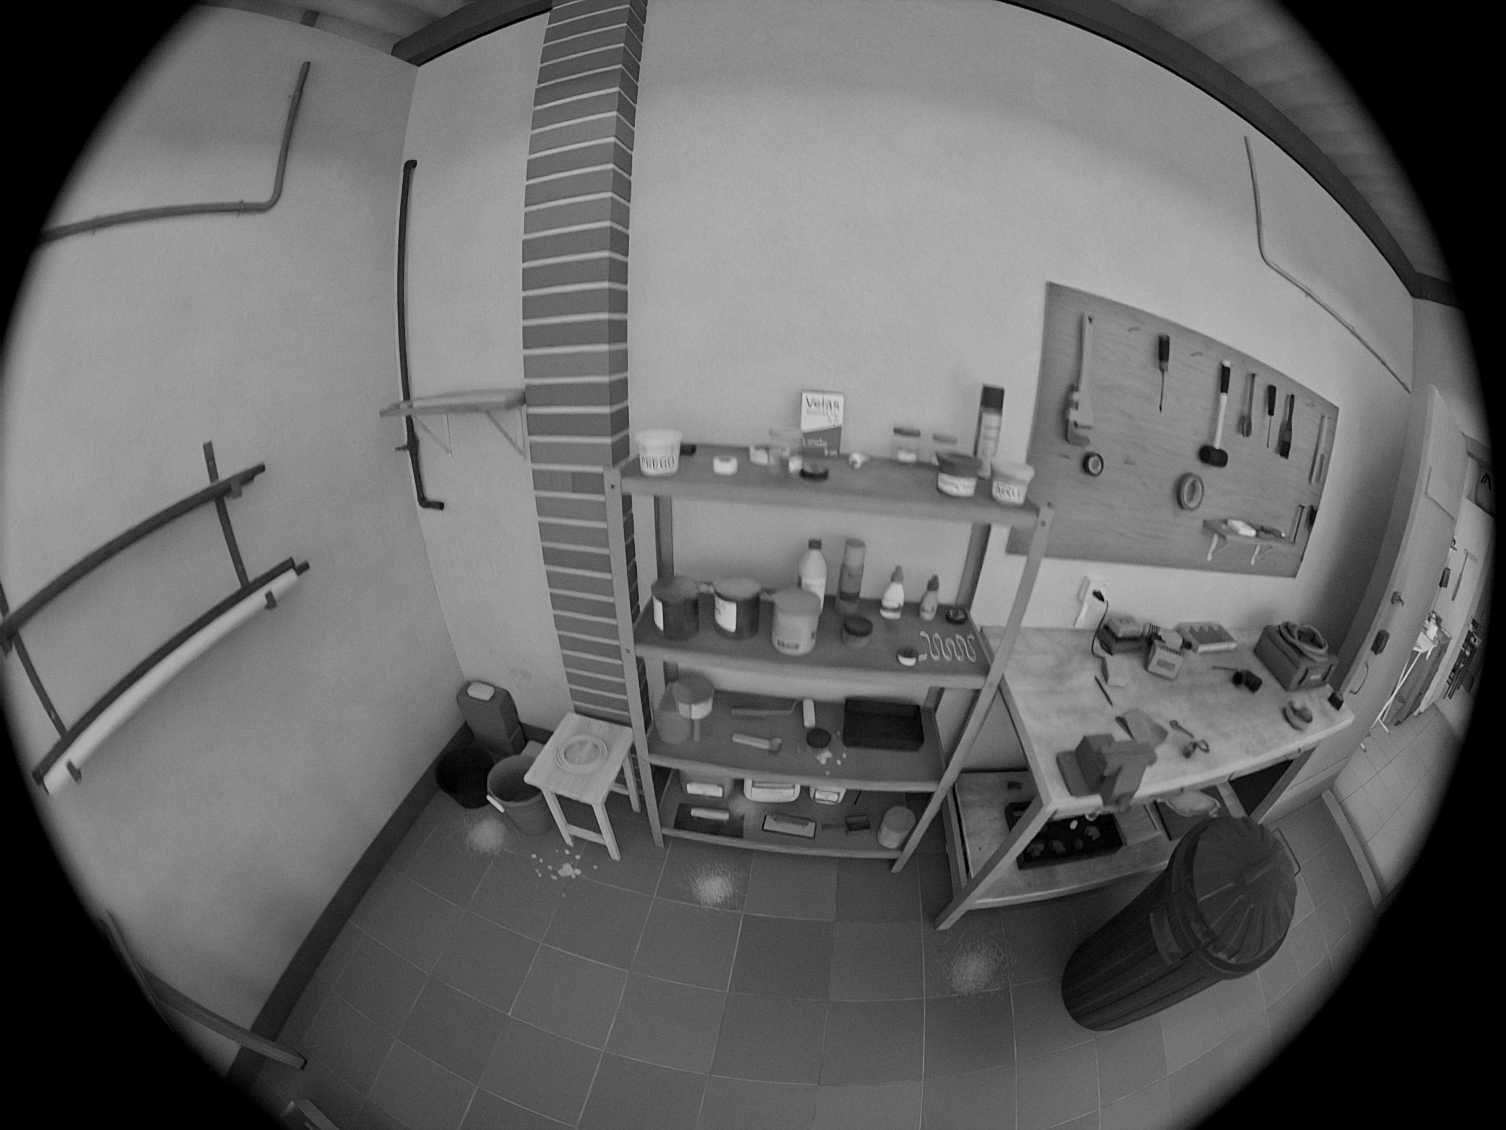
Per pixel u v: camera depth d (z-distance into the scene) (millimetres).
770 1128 475
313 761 911
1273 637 854
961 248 908
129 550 381
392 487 1316
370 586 1235
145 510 428
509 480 1337
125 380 319
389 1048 453
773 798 1484
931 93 749
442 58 790
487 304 1133
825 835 1363
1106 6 395
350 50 510
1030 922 1009
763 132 868
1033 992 752
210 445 608
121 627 341
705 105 852
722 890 1278
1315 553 896
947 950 991
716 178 934
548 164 856
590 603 1308
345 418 1070
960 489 853
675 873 1332
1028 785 1352
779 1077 643
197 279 446
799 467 917
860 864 1362
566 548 1254
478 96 863
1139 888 965
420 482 1366
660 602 1056
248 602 663
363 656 1191
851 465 1007
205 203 367
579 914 1135
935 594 1152
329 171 711
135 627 384
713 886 1292
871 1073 625
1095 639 1160
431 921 960
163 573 483
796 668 1010
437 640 1584
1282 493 871
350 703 1111
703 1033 785
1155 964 444
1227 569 1023
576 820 1499
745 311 1058
